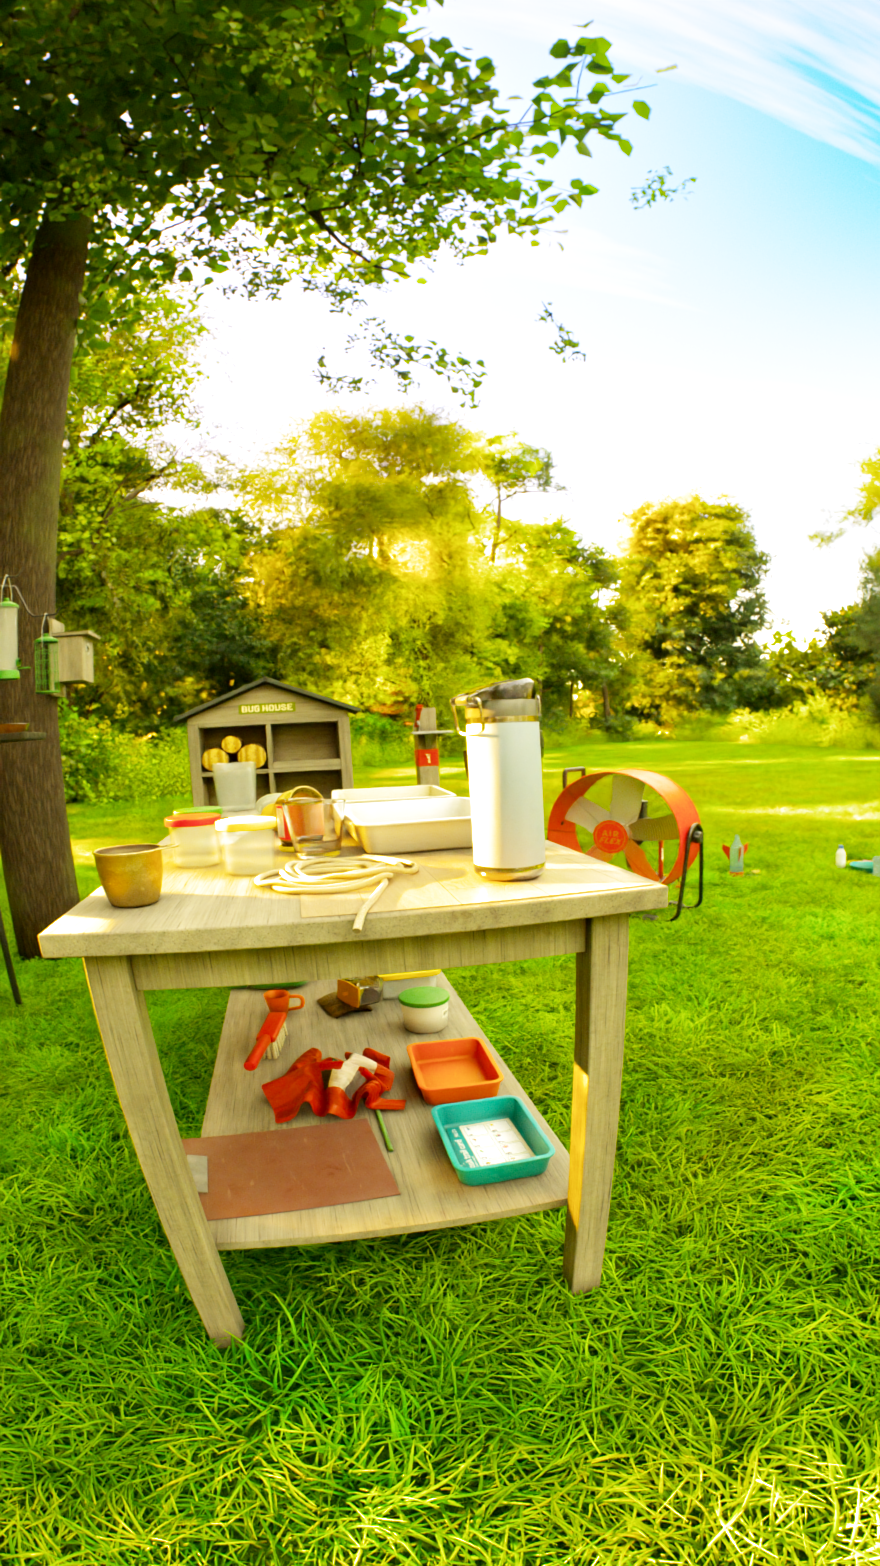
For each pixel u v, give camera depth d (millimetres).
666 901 685
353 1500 437
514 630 32295
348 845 1060
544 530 40321
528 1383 615
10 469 2205
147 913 648
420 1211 787
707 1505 390
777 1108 1224
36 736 1850
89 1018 1859
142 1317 710
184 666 19524
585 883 715
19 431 2191
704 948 2325
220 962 643
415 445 23308
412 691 24007
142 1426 510
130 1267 821
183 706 20184
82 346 2670
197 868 897
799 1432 455
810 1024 1623
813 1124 1144
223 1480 441
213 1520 391
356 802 1311
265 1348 663
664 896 683
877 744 18675
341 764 2668
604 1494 419
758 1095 1308
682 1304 718
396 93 1680
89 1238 883
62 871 2499
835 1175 920
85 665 2471
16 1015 1848
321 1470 468
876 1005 1626
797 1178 959
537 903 655
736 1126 1177
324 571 20557
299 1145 956
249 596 21071
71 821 7613
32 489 2258
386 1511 409
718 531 46209
